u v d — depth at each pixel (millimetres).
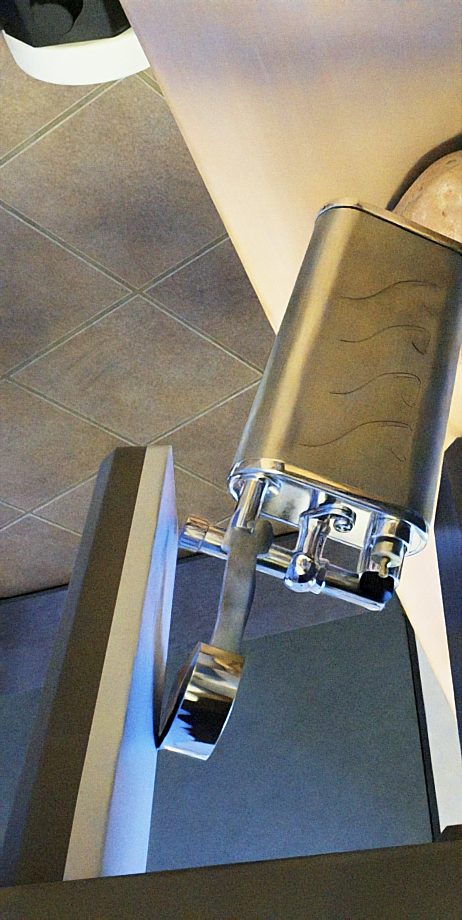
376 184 273
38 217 1411
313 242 175
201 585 2070
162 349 1652
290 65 241
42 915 70
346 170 268
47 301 1530
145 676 109
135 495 122
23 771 91
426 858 76
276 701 1880
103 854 84
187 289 1563
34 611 2087
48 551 2030
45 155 1338
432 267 178
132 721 100
